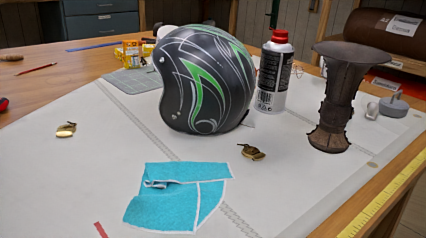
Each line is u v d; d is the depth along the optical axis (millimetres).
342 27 3177
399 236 1677
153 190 659
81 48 1475
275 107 1000
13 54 1273
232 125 871
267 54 939
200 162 740
